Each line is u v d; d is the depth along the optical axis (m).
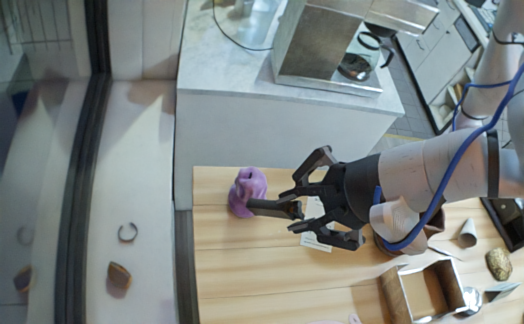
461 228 1.117
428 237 0.852
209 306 0.719
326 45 1.102
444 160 0.322
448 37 2.638
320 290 0.838
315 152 0.411
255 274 0.789
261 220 0.847
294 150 1.576
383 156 0.367
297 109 1.325
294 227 0.476
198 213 0.787
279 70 1.166
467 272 1.053
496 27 0.476
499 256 1.088
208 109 1.206
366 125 1.509
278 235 0.850
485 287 1.061
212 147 1.418
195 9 1.245
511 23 0.438
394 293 0.862
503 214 1.176
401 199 0.353
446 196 0.341
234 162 1.556
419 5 0.997
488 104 0.634
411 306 0.902
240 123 1.324
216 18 1.268
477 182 0.317
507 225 1.196
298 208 0.470
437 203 0.330
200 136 1.333
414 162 0.340
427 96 2.952
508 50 0.518
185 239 1.791
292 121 1.386
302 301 0.809
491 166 0.305
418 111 3.040
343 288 0.865
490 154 0.304
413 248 0.367
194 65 1.127
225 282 0.753
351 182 0.381
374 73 1.406
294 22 1.015
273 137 1.455
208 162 1.507
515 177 0.321
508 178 0.322
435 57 2.809
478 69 0.600
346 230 0.934
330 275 0.865
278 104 1.275
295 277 0.826
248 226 0.827
